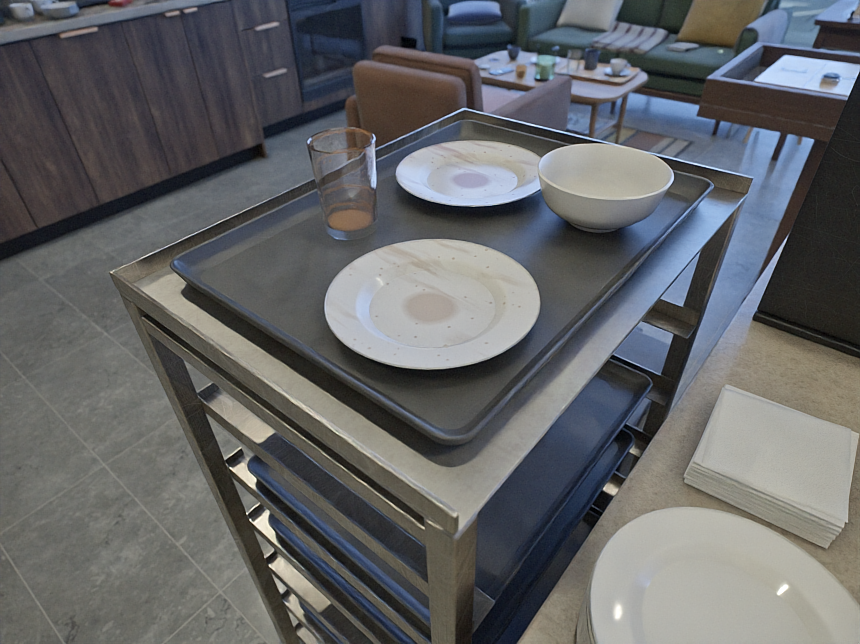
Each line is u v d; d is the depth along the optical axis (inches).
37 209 102.67
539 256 21.47
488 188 25.59
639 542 16.36
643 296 19.58
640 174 23.53
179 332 18.59
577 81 120.57
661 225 22.97
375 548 19.84
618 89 115.57
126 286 19.92
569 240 22.30
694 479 20.92
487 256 20.45
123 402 74.55
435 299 19.20
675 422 23.48
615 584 15.44
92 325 87.58
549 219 23.65
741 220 106.06
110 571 56.47
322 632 36.84
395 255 20.75
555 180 24.09
